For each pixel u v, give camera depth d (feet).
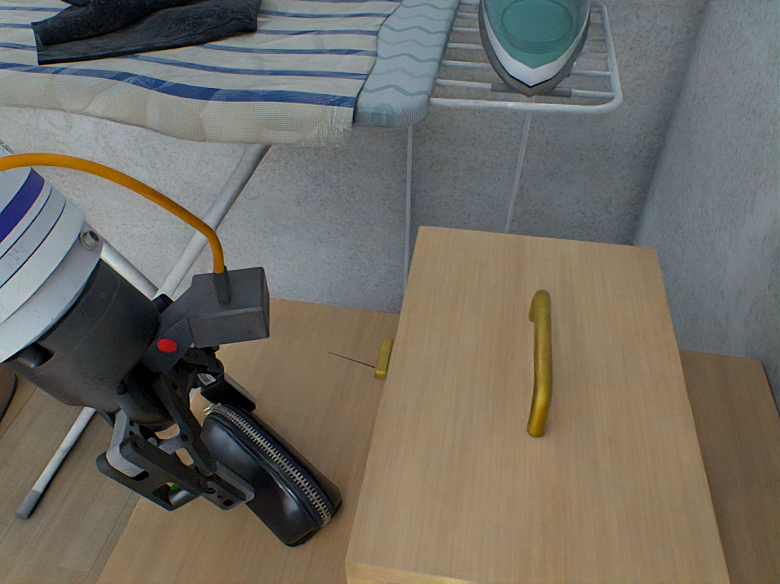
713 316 2.185
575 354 1.308
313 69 1.904
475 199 3.530
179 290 4.437
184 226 4.042
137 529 1.405
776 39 1.948
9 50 2.009
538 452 1.136
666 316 1.389
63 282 1.046
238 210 3.879
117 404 1.177
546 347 1.176
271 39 2.076
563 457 1.128
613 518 1.044
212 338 1.187
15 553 3.921
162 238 4.143
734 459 1.535
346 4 2.319
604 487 1.085
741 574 1.332
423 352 1.312
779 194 1.800
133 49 1.976
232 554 1.364
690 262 2.496
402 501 1.066
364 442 1.571
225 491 1.311
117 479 1.149
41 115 3.681
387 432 1.167
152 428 1.264
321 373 1.733
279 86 1.790
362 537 1.020
